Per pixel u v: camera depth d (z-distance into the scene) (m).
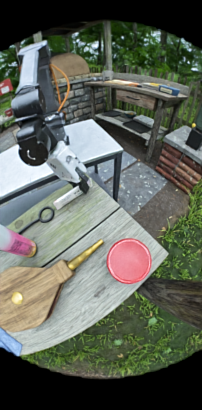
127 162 1.416
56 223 0.365
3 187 0.402
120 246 0.215
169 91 0.753
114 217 0.369
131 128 1.299
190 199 1.081
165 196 1.140
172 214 1.034
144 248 0.210
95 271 0.288
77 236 0.341
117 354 0.447
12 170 0.452
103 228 0.352
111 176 1.304
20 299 0.191
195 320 0.070
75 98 1.513
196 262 0.782
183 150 0.892
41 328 0.196
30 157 0.194
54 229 0.354
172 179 1.198
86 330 0.576
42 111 0.183
